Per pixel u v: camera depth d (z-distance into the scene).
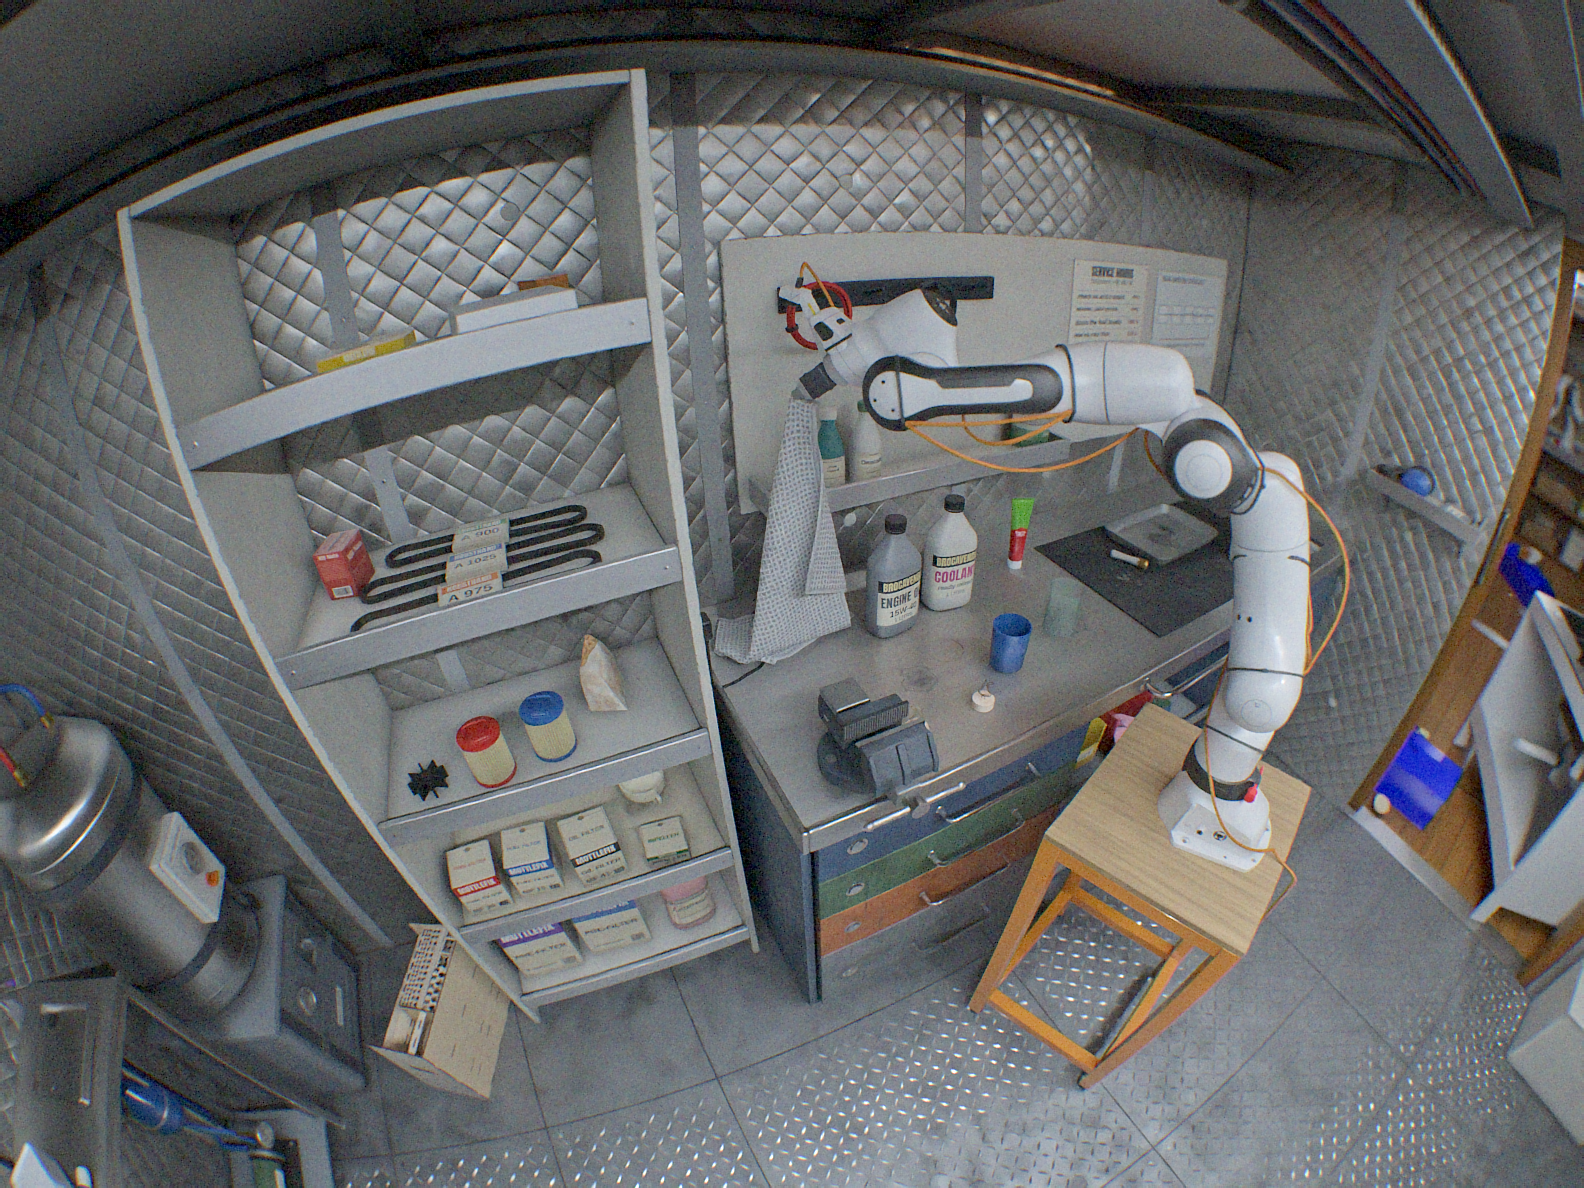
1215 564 1.477
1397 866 1.469
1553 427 3.026
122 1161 0.398
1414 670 1.403
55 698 0.748
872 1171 1.063
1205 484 0.647
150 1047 0.716
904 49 0.825
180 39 0.301
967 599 1.371
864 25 0.903
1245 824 0.837
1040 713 1.096
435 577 0.907
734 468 1.277
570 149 0.849
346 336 0.834
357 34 0.545
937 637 1.290
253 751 1.062
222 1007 0.841
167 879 0.768
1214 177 1.404
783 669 1.227
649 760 1.070
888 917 1.223
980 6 0.664
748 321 1.120
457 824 0.959
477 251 0.872
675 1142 1.127
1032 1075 1.227
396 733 1.134
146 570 0.799
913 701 1.141
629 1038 1.357
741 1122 1.178
